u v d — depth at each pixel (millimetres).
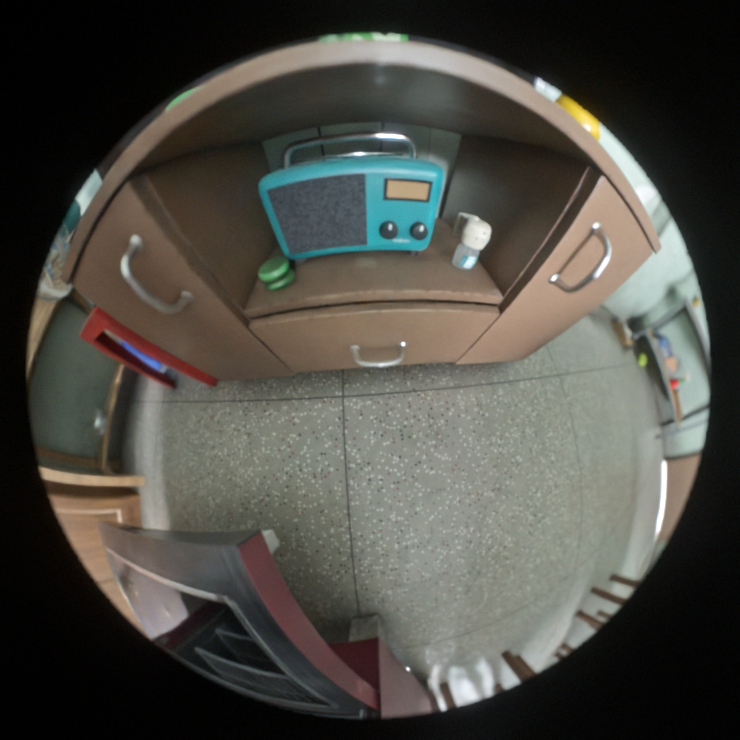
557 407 434
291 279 230
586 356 514
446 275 239
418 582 271
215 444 419
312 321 244
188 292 142
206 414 456
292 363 368
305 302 230
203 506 337
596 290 139
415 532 334
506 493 351
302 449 423
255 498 365
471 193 209
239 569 94
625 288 339
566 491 315
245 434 435
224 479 380
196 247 114
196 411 460
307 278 241
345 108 67
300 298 223
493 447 406
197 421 446
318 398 476
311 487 385
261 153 151
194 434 428
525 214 128
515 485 357
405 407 461
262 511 352
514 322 257
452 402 462
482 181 168
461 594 237
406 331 286
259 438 432
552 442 390
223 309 187
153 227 58
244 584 86
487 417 440
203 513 327
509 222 161
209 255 137
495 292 228
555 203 79
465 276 240
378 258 256
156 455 382
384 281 231
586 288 144
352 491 382
